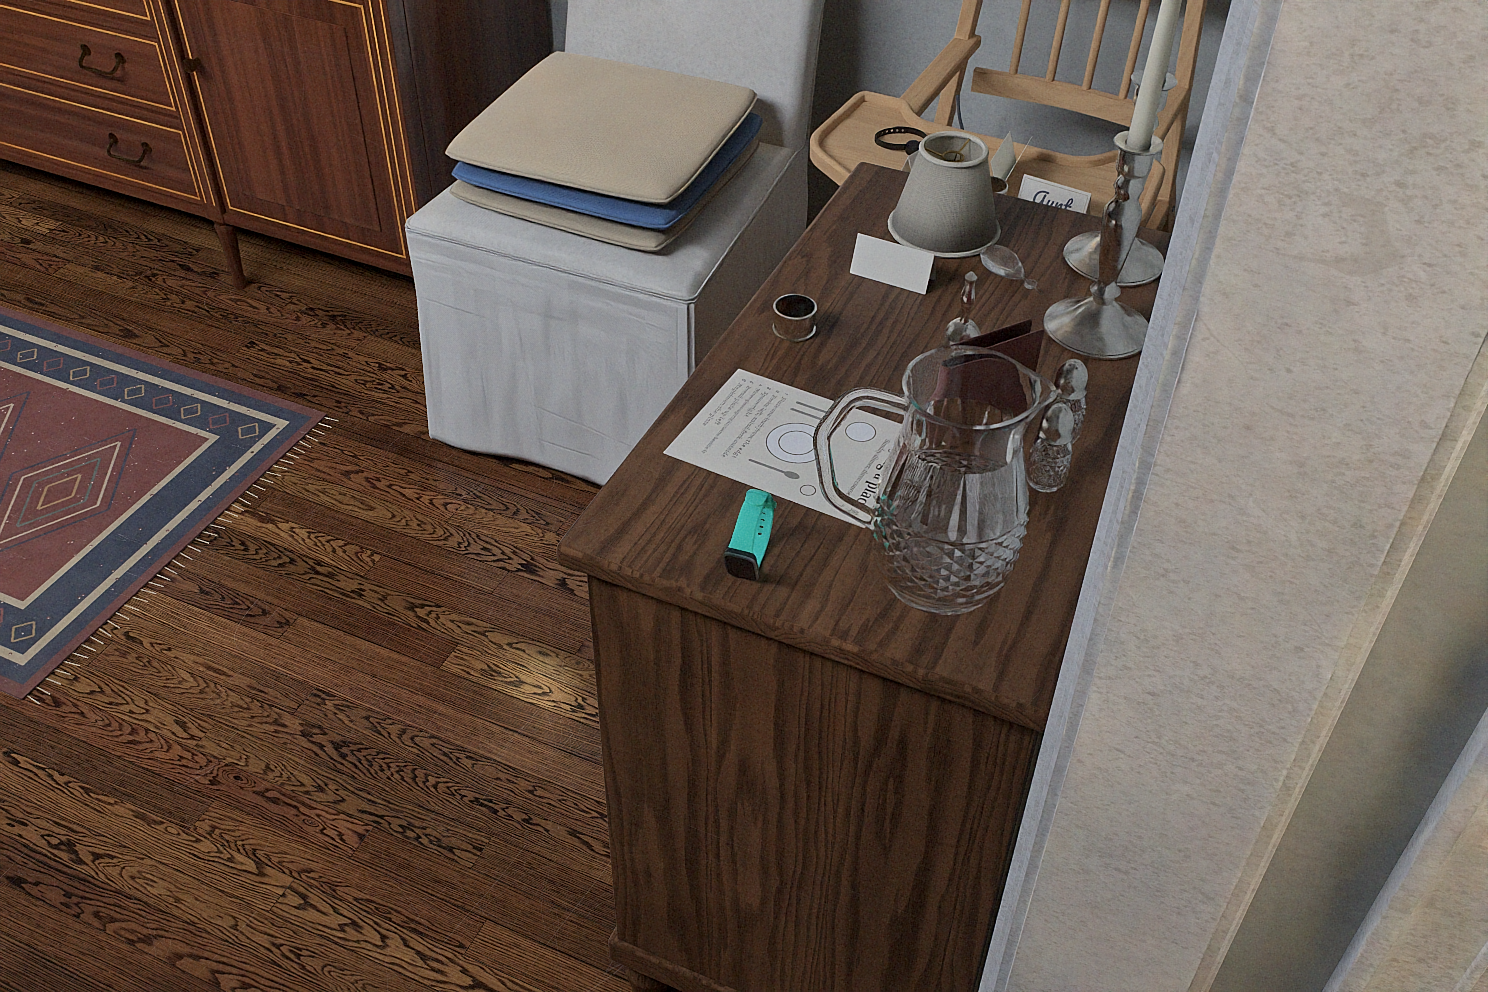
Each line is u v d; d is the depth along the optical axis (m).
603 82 2.360
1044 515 1.282
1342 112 0.626
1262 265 0.686
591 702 2.158
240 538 2.411
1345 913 1.005
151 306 2.912
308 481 2.521
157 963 1.828
